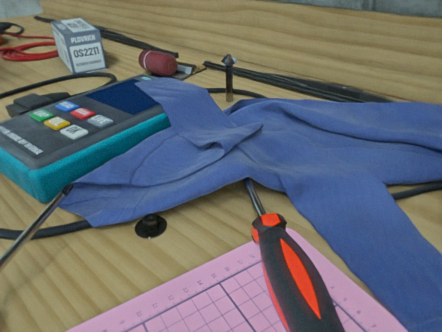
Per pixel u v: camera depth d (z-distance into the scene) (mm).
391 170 303
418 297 214
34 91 533
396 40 444
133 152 337
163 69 542
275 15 548
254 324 202
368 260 239
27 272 242
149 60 554
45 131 340
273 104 409
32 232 237
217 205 295
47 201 301
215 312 209
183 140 353
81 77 578
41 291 229
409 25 428
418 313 205
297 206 288
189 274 233
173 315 208
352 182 294
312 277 192
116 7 830
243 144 322
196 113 395
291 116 420
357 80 499
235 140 313
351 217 274
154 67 550
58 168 299
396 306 208
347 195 291
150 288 228
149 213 290
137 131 352
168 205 274
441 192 301
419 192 296
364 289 223
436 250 245
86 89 534
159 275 236
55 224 282
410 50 438
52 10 1061
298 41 538
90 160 320
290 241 216
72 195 305
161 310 211
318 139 380
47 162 296
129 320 206
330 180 293
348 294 216
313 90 484
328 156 334
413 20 423
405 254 242
